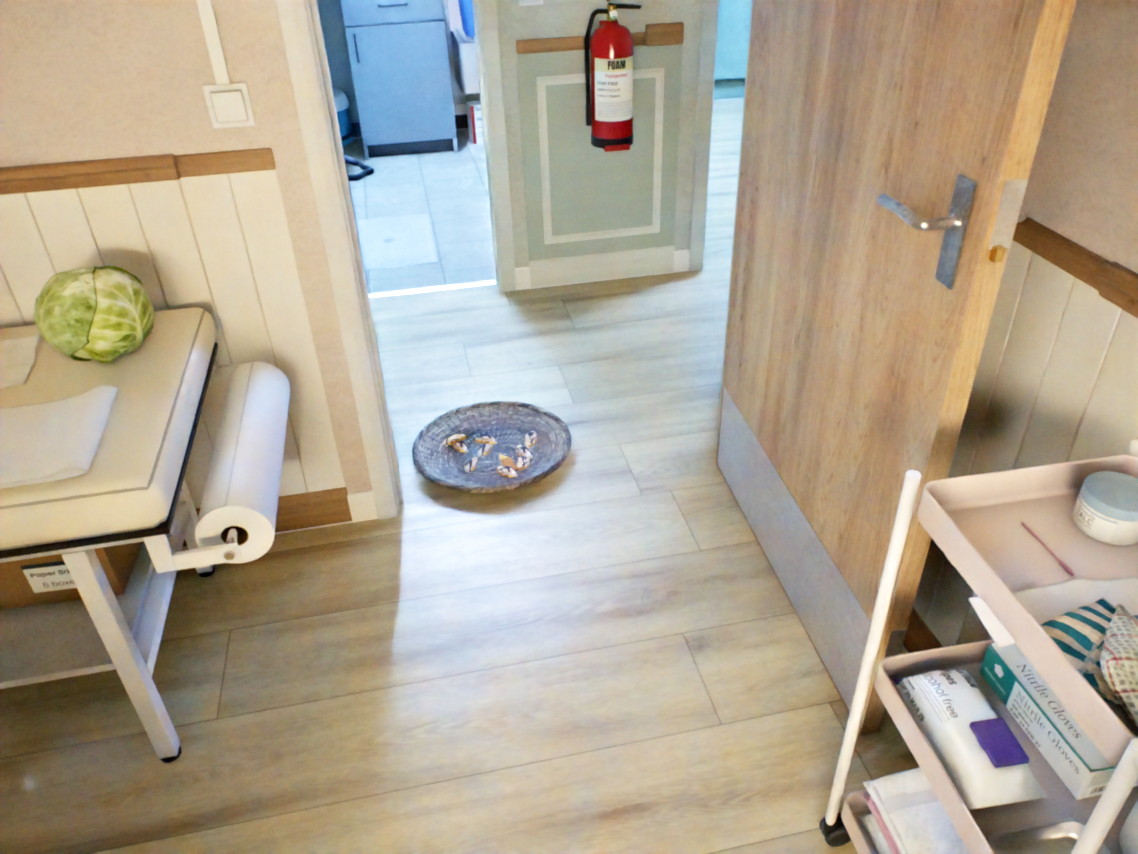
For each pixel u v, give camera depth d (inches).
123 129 65.45
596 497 92.08
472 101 199.11
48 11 60.43
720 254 144.88
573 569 83.06
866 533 61.48
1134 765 29.74
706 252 145.71
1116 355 47.17
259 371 70.99
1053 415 52.58
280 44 64.59
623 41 112.47
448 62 184.84
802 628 76.24
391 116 188.30
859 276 57.91
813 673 72.12
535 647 75.13
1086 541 41.34
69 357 64.23
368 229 157.60
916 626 71.57
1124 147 44.93
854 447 61.72
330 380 80.53
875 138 53.70
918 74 48.28
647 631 76.36
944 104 46.23
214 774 65.52
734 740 66.95
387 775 65.11
